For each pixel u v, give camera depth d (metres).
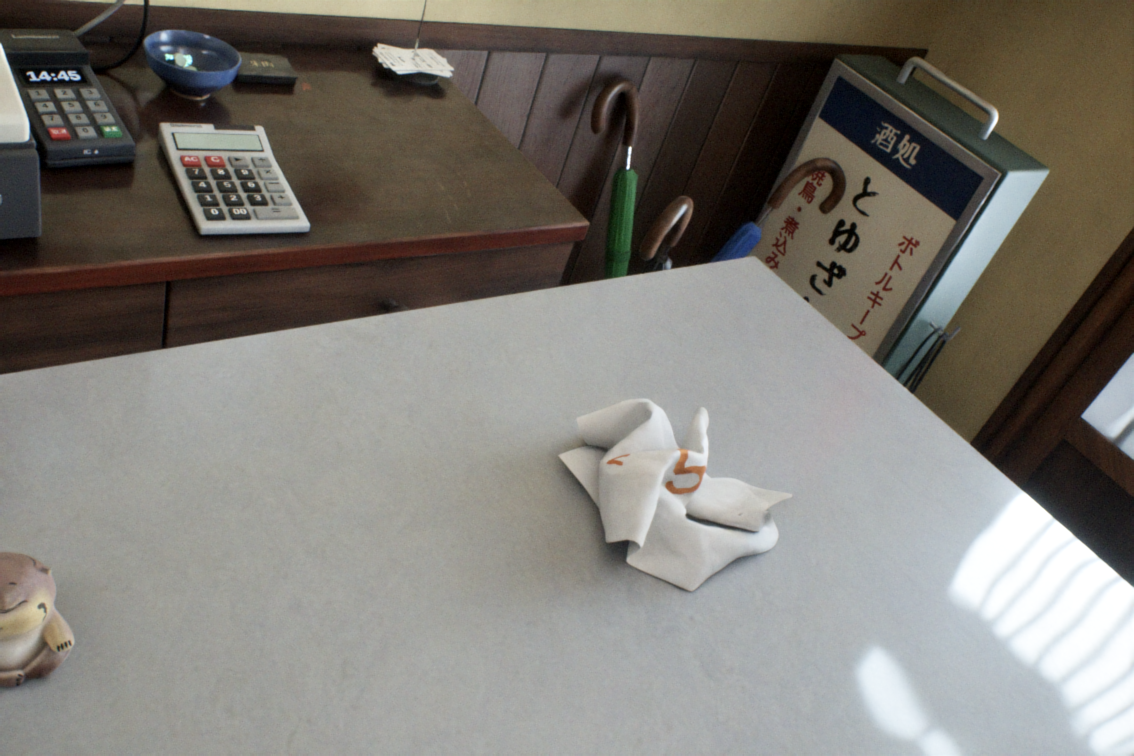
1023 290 2.063
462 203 1.162
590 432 0.900
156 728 0.623
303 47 1.363
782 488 0.983
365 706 0.676
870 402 1.148
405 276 1.120
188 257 0.941
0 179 0.830
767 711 0.773
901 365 1.962
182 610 0.689
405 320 1.006
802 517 0.959
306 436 0.847
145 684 0.642
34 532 0.701
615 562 0.843
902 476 1.058
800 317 1.247
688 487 0.880
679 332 1.139
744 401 1.075
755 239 1.852
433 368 0.963
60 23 1.169
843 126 1.899
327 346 0.941
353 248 1.041
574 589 0.807
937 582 0.946
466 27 1.474
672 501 0.845
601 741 0.710
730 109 1.929
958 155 1.722
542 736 0.699
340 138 1.191
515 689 0.721
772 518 0.909
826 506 0.982
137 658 0.653
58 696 0.620
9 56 1.008
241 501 0.775
